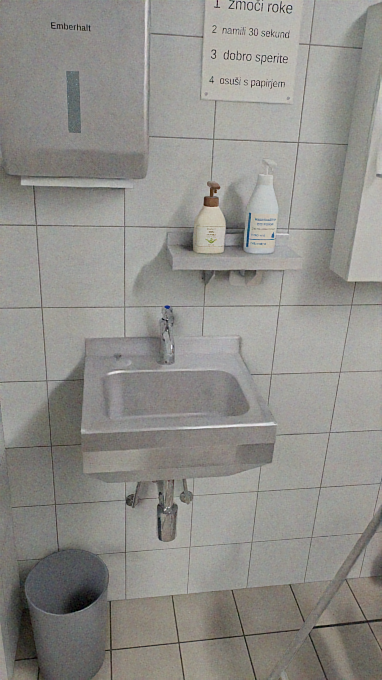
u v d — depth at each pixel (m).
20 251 1.256
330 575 1.843
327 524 1.746
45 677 1.481
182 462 1.124
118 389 1.317
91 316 1.345
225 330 1.416
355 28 1.175
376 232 1.248
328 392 1.543
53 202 1.224
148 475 1.216
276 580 1.813
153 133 1.198
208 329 1.408
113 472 1.119
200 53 1.149
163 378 1.328
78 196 1.227
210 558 1.728
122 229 1.271
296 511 1.704
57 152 1.065
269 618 1.704
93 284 1.313
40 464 1.493
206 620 1.687
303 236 1.346
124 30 0.997
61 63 1.003
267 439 1.131
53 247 1.264
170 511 1.375
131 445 1.086
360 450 1.645
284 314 1.424
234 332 1.422
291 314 1.427
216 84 1.174
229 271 1.345
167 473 1.206
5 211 1.216
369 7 1.155
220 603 1.747
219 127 1.214
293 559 1.786
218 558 1.733
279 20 1.143
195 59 1.152
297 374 1.503
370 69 1.156
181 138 1.211
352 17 1.166
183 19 1.119
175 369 1.329
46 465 1.497
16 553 1.599
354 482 1.693
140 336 1.386
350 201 1.261
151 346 1.386
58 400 1.423
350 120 1.251
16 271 1.273
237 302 1.390
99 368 1.314
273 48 1.162
